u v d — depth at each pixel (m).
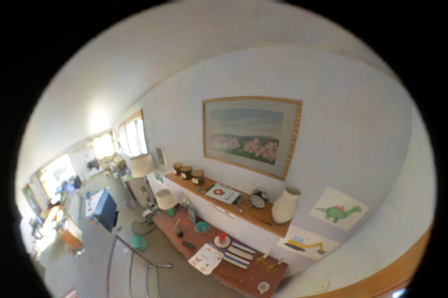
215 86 0.484
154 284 1.099
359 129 0.222
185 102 0.657
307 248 0.657
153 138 1.186
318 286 0.395
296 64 0.217
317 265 0.610
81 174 3.212
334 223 0.466
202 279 1.307
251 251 0.987
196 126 0.721
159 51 0.206
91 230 1.542
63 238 0.657
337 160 0.352
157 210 2.438
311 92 0.273
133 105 1.189
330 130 0.315
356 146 0.265
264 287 0.672
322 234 0.542
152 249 1.622
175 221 1.275
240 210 0.616
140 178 2.204
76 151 2.492
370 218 0.299
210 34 0.145
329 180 0.413
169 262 1.413
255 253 0.976
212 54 0.333
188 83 0.550
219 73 0.419
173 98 0.694
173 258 1.551
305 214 0.570
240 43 0.219
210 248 1.018
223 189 0.744
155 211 2.404
